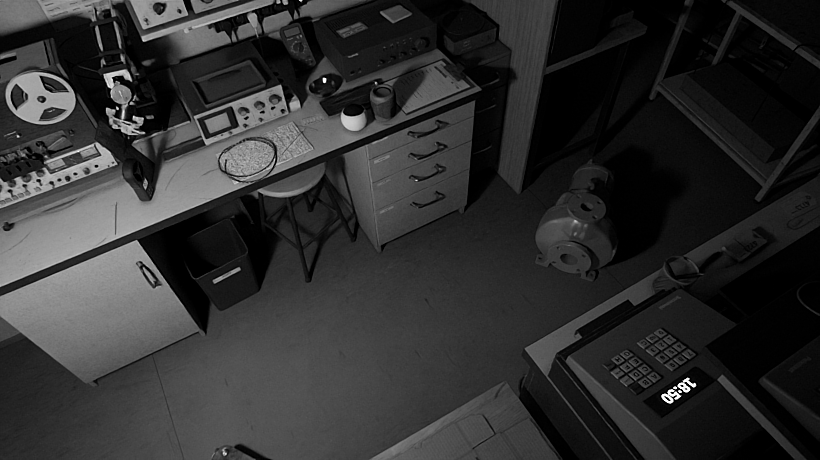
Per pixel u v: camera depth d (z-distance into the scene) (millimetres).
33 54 1617
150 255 1941
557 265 2401
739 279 1384
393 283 2552
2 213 1803
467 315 2430
